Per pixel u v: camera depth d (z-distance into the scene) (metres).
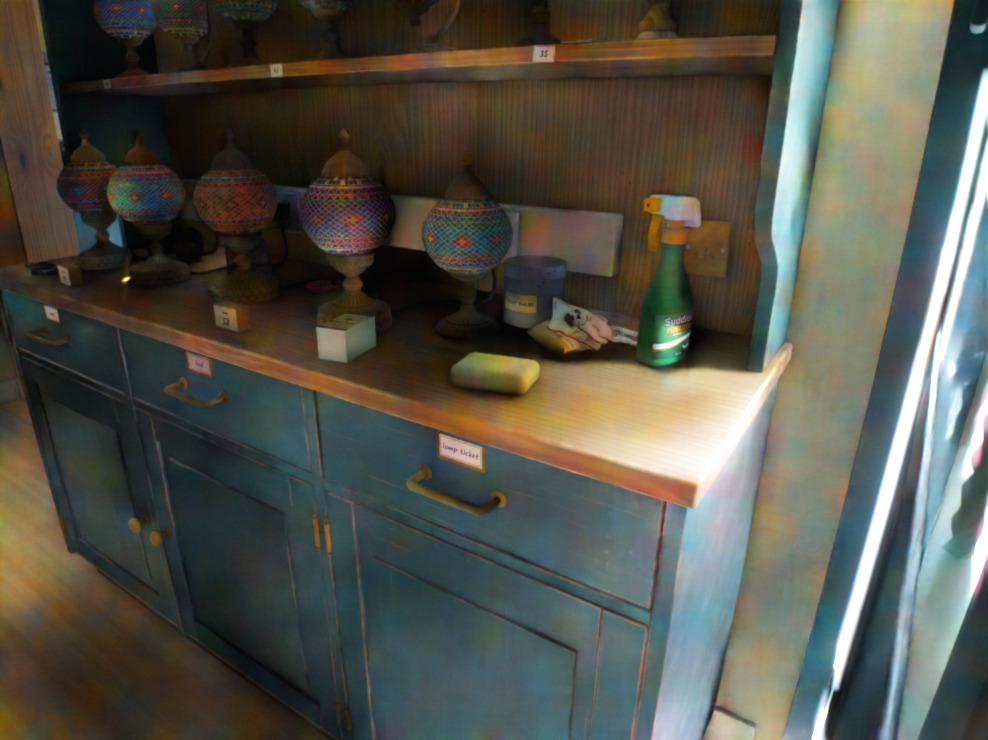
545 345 0.921
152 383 1.137
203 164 1.612
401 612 0.929
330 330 0.859
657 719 0.729
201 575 1.266
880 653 0.341
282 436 0.959
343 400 0.855
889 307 0.888
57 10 1.387
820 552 1.046
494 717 0.885
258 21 1.206
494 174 1.159
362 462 0.872
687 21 0.909
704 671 0.988
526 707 0.841
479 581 0.815
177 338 1.002
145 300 1.164
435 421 0.742
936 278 0.846
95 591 1.670
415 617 0.915
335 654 1.061
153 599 1.445
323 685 1.121
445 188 1.227
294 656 1.152
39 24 2.323
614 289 1.097
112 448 1.324
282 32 1.336
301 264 1.468
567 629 0.755
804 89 0.705
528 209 1.102
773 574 1.104
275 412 0.950
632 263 1.065
